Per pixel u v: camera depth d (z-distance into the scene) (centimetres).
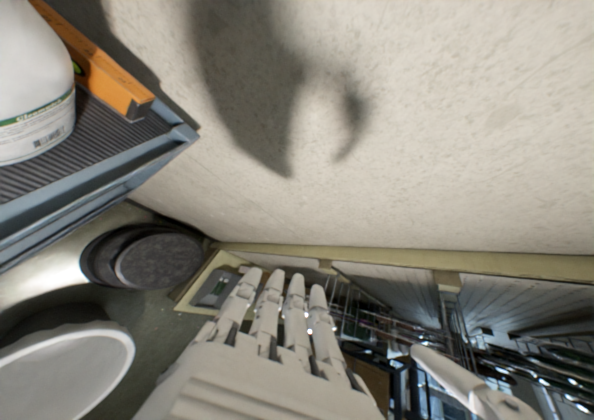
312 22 14.2
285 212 47.1
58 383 49.7
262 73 18.5
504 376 89.7
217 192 47.3
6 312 56.2
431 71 14.9
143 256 58.9
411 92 16.6
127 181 42.8
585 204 22.0
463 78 14.8
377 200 32.2
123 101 17.8
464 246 38.3
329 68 16.6
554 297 37.1
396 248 48.6
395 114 18.6
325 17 13.8
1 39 7.3
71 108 13.4
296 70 17.5
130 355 48.9
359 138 22.2
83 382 49.0
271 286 12.2
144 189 60.7
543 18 11.3
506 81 14.3
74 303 66.1
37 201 15.0
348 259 53.4
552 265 31.2
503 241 33.1
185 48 18.4
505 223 28.7
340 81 17.3
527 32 11.9
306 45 15.6
